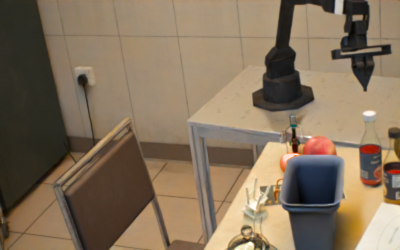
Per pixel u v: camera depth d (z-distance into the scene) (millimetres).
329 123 2283
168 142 3632
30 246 3166
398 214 1599
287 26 2327
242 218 1792
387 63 3039
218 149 3541
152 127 3626
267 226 1749
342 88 2500
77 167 1875
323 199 1756
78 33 3538
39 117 3557
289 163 1722
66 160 3836
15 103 3375
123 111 3648
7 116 3326
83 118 3761
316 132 2242
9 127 3344
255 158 2923
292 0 2141
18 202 3513
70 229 1849
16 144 3400
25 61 3428
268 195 1867
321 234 1600
